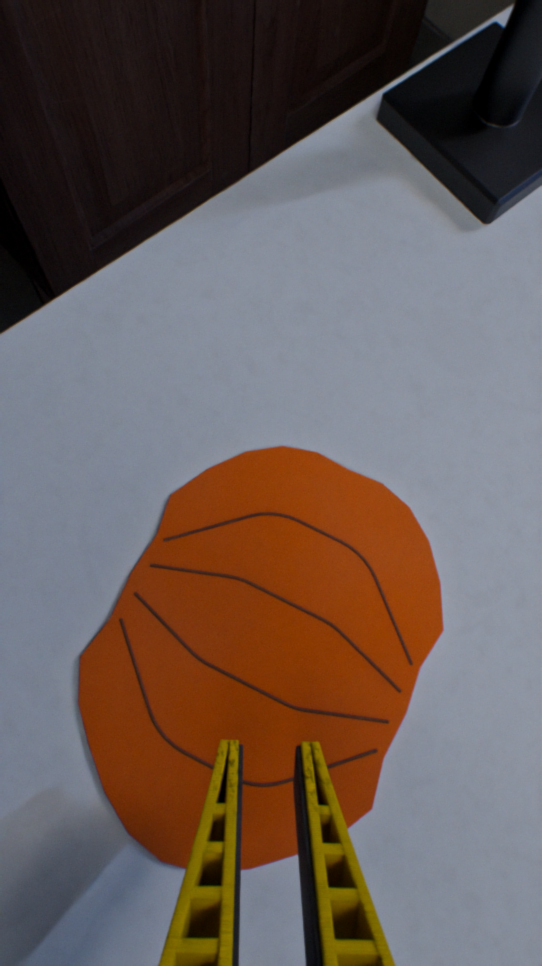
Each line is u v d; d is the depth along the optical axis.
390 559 0.193
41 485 0.195
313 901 0.104
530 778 0.181
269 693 0.181
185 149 0.836
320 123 1.005
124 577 0.189
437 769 0.180
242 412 0.206
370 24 0.903
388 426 0.207
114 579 0.189
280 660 0.183
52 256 0.810
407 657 0.185
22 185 0.692
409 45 1.011
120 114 0.713
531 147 0.227
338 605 0.188
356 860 0.110
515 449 0.208
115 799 0.171
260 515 0.194
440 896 0.171
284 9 0.764
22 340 0.208
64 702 0.179
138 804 0.171
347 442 0.205
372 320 0.218
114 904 0.166
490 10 0.931
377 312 0.219
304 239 0.225
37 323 0.210
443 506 0.201
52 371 0.206
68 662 0.182
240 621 0.185
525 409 0.212
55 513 0.193
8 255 1.038
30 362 0.206
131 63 0.672
